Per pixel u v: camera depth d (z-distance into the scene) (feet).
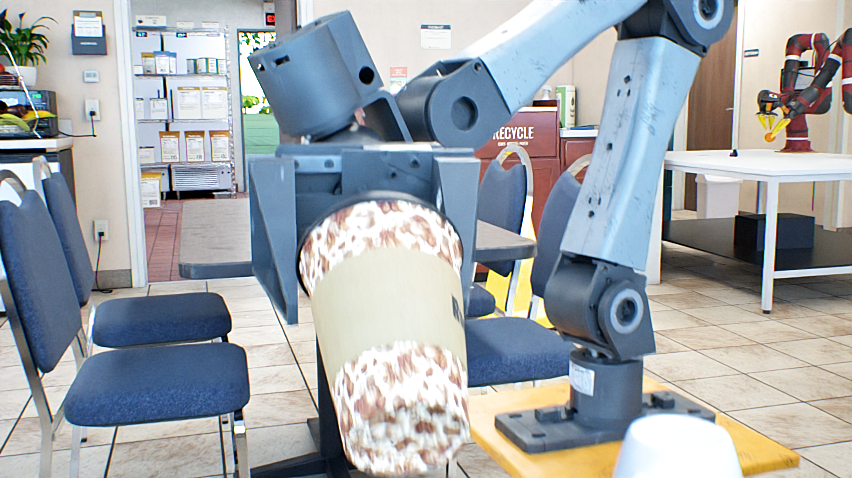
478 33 17.505
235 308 14.492
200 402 5.669
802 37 17.414
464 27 17.402
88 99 15.612
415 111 1.952
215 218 7.427
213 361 6.241
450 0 17.235
